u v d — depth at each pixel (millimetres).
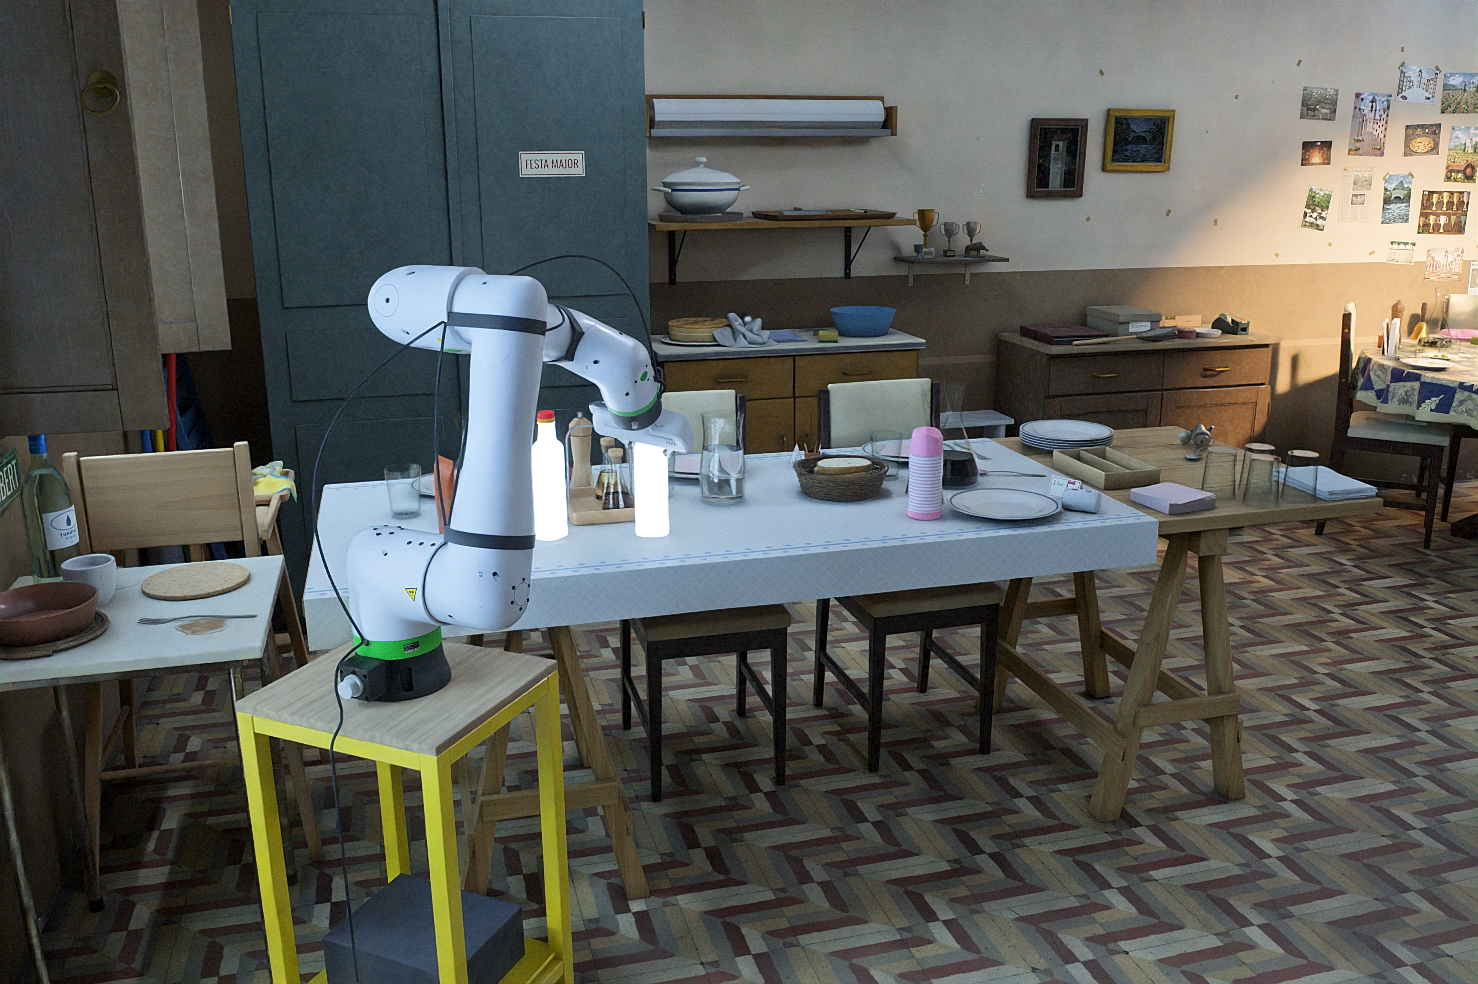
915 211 4686
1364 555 4690
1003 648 3324
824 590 2406
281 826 2565
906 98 4564
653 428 2337
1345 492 2722
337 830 2819
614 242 3874
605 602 2290
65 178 1908
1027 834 2791
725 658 3779
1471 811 2856
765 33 4366
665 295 4512
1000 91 4654
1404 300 5402
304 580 3887
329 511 2672
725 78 4369
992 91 4646
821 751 3190
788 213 4388
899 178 4636
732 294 4578
